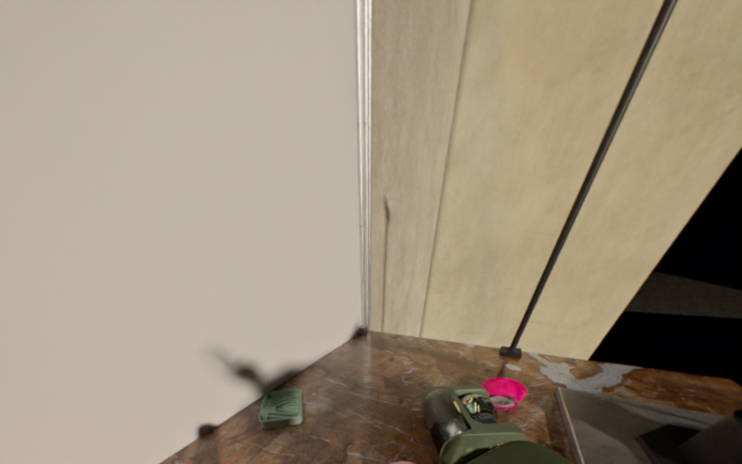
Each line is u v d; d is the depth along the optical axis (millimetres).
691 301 4576
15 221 211
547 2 1151
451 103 1395
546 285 1803
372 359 694
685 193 1308
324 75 443
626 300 1666
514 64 1291
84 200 241
